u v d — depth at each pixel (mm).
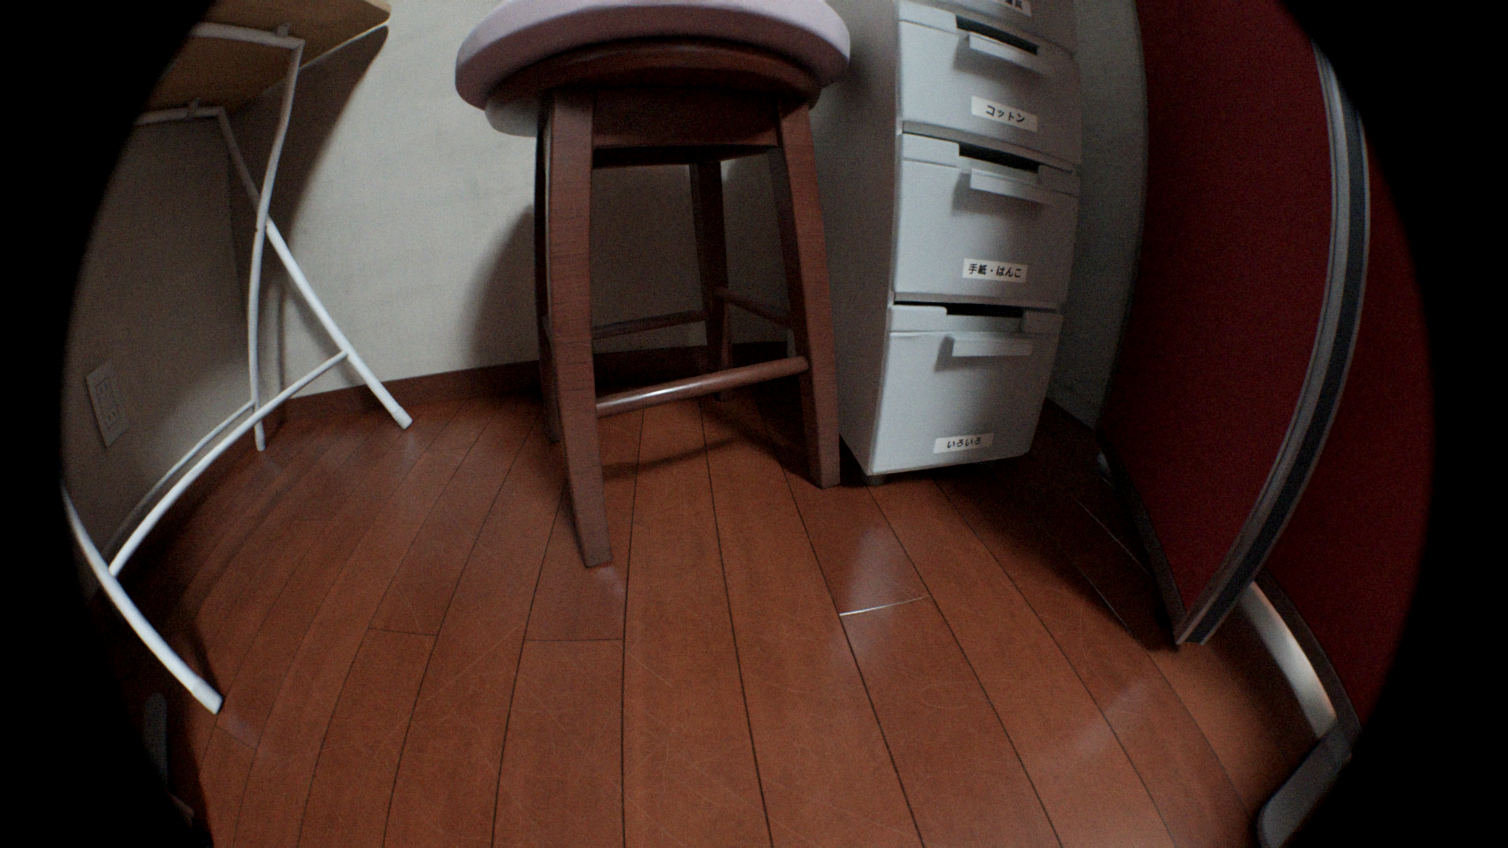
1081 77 398
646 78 229
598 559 355
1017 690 237
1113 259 463
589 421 313
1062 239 321
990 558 353
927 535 386
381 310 579
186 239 283
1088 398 557
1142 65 255
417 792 161
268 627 229
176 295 289
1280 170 106
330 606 274
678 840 169
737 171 585
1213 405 229
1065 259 331
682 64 212
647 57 203
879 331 363
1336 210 62
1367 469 100
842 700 250
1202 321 248
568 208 255
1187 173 237
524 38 178
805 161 318
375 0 263
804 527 403
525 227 573
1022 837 145
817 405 408
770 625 308
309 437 556
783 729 234
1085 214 494
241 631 210
